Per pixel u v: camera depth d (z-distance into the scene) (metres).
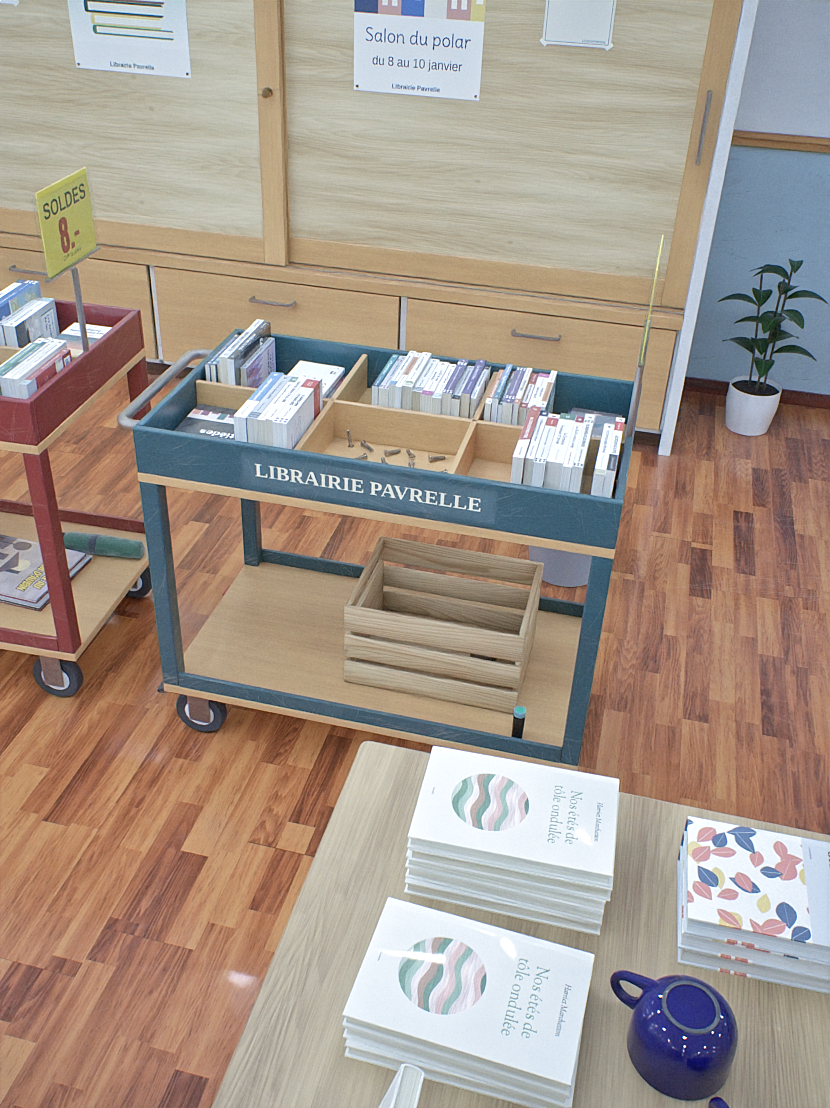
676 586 3.146
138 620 2.920
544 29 3.268
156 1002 1.971
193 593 3.033
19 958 2.038
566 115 3.385
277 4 3.366
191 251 3.889
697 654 2.882
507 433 2.168
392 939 1.157
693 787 2.471
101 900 2.154
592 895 1.212
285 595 2.725
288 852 2.271
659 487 3.634
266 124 3.574
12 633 2.505
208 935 2.094
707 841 1.261
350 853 1.330
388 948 1.148
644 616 3.017
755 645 2.924
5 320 2.438
